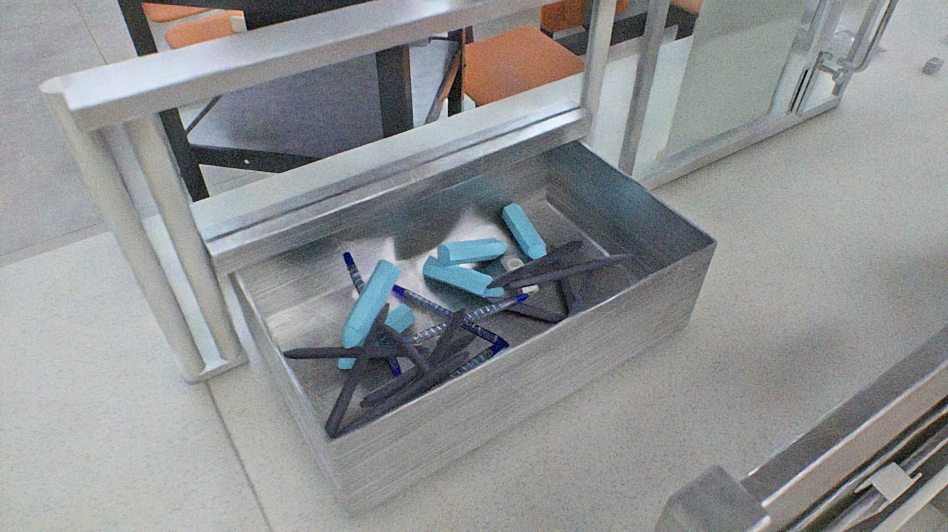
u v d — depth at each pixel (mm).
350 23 499
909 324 705
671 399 635
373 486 526
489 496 563
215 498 561
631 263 734
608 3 645
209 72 444
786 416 622
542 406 612
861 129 979
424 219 735
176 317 585
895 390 246
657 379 652
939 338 264
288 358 655
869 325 703
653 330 649
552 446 598
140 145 475
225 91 456
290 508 555
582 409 626
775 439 604
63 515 550
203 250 562
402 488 556
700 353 675
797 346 682
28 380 648
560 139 710
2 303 721
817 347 682
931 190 873
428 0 530
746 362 667
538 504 558
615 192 710
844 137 964
